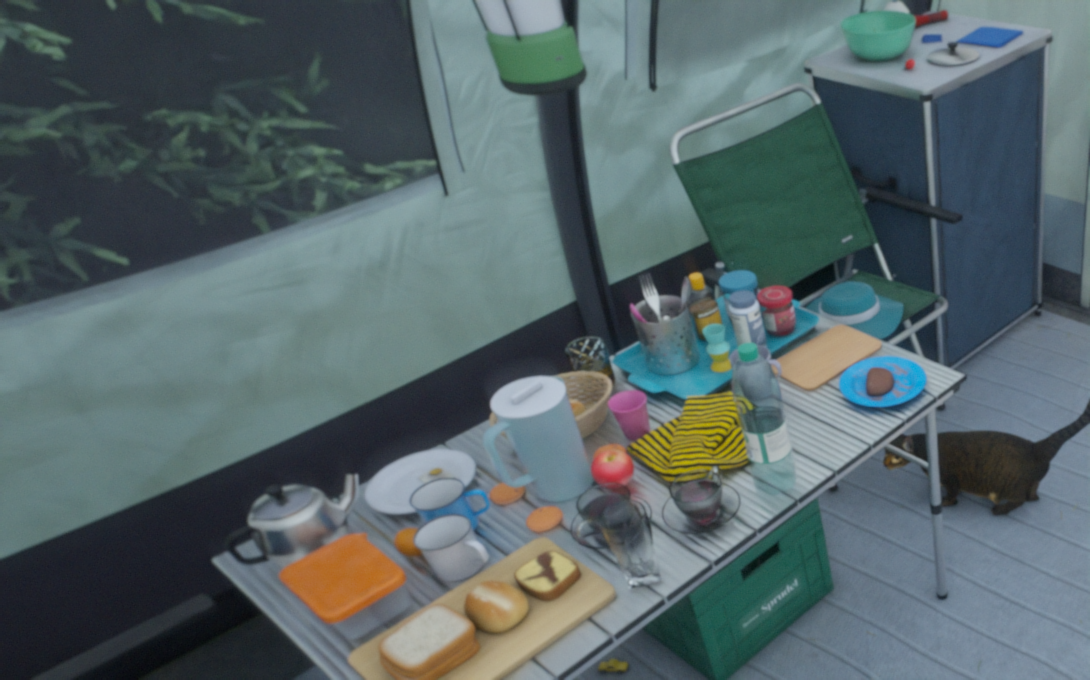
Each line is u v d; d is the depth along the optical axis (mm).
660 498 1733
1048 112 3194
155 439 2173
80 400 2036
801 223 2696
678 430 1847
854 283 2706
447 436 2725
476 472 1821
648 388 1969
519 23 1218
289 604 1580
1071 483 2772
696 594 2081
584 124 2546
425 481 1795
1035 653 2297
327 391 2399
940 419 3050
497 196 2478
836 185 2768
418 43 2022
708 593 2111
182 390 2155
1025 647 2313
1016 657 2291
